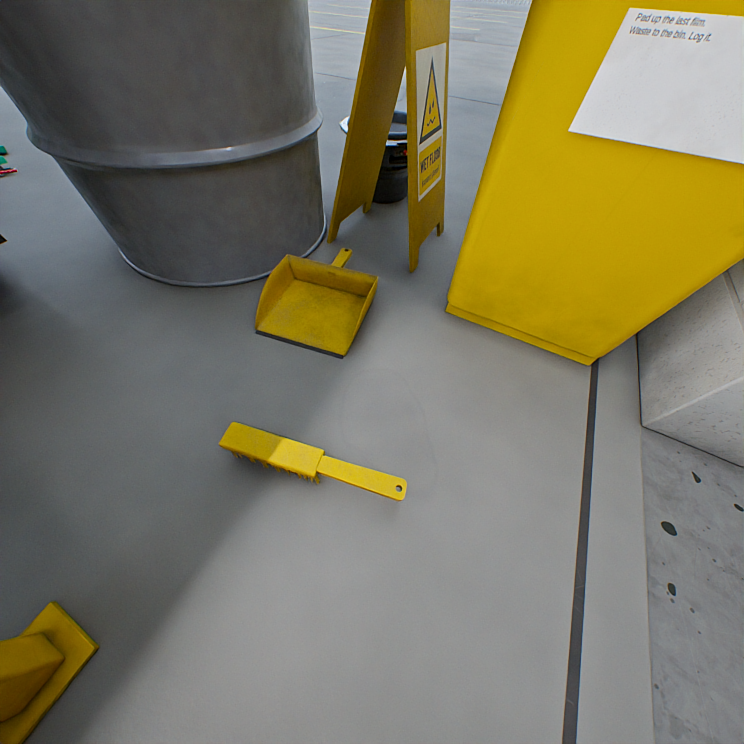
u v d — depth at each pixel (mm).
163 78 438
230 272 723
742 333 438
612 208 410
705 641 370
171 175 533
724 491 484
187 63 437
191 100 468
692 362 502
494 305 626
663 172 360
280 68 523
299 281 762
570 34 318
